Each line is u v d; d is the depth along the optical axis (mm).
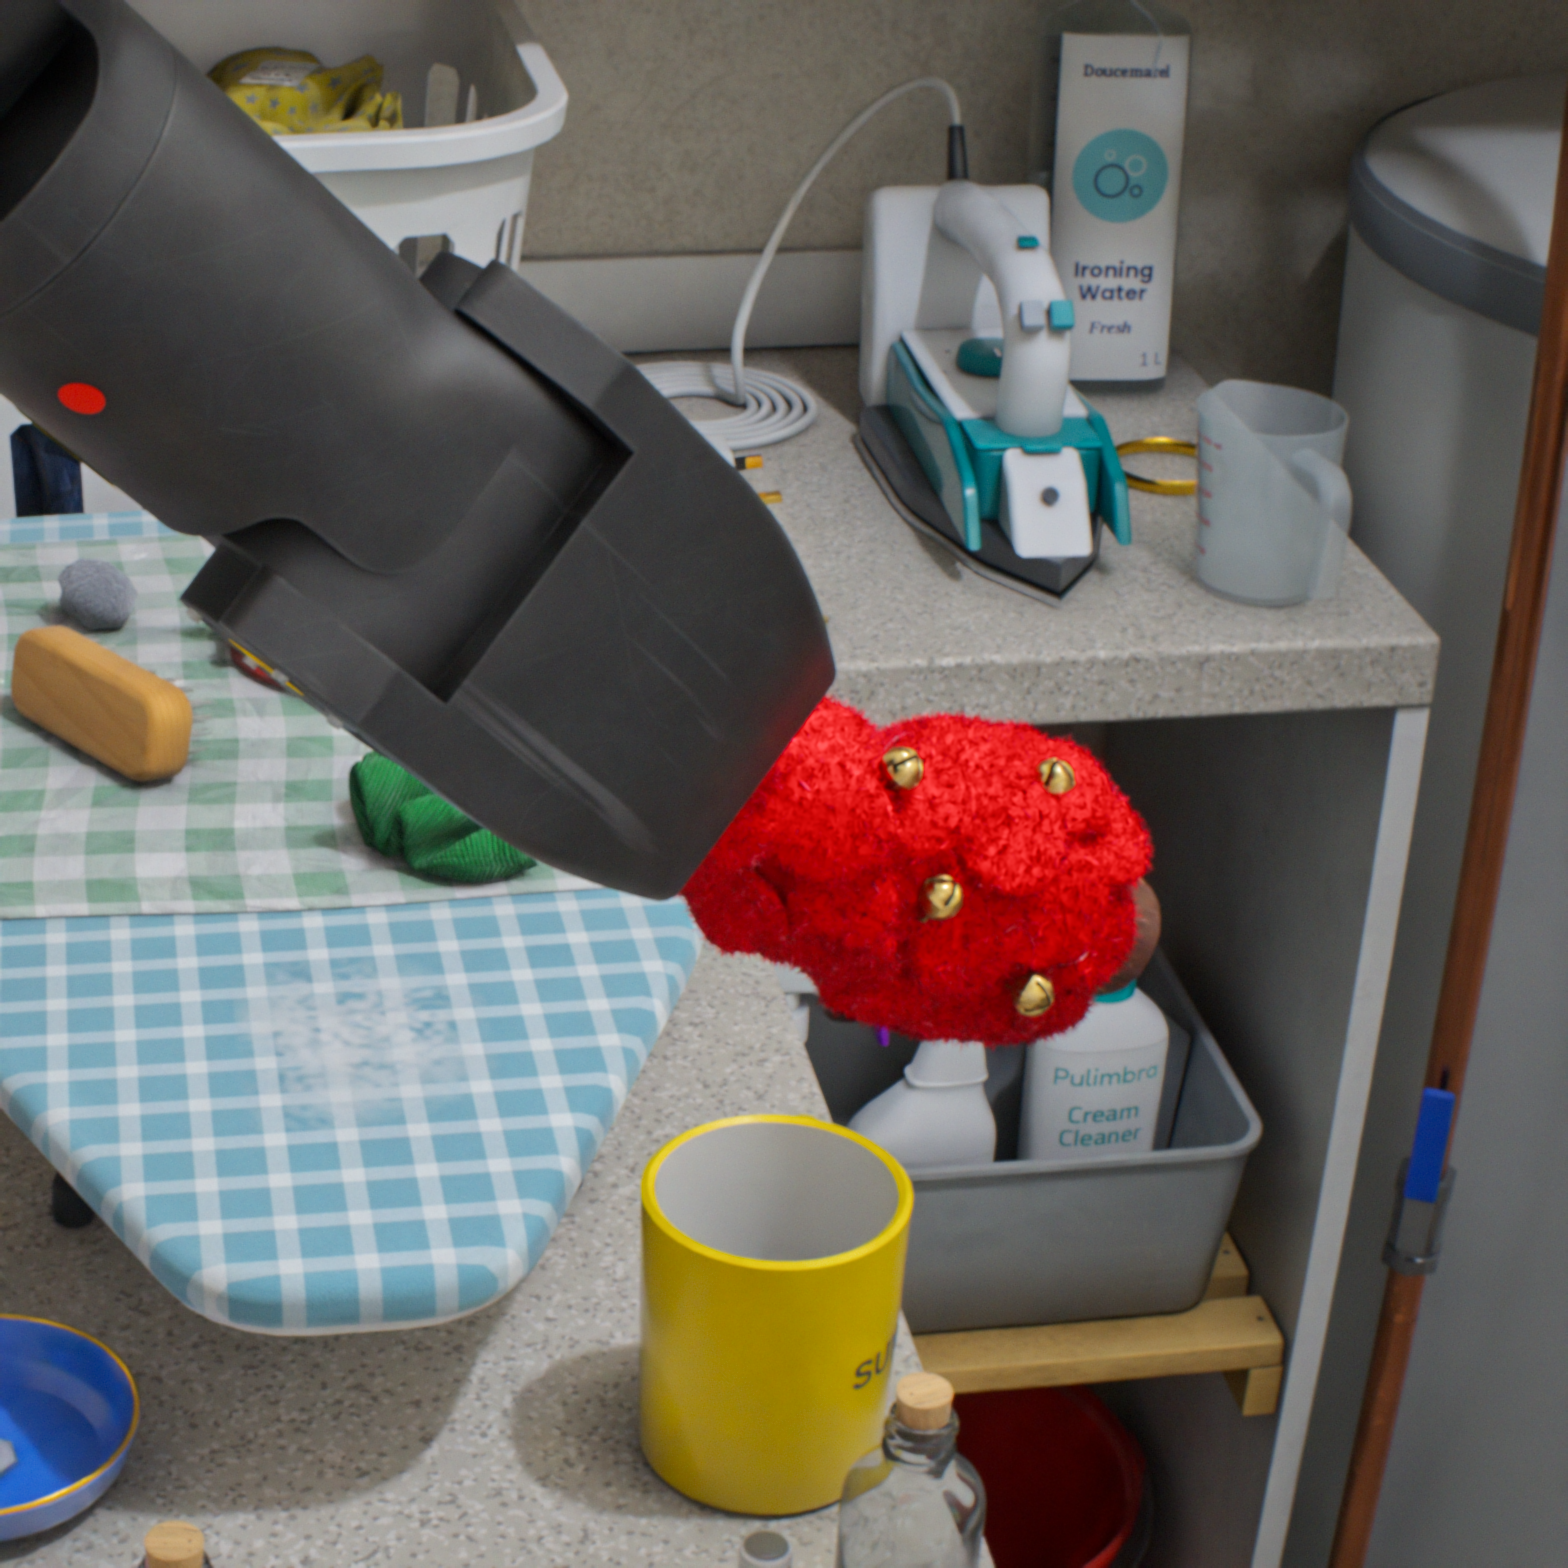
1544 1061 1568
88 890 1079
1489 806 1480
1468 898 1507
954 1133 1647
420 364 535
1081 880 664
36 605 1300
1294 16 1748
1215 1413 1783
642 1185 898
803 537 1566
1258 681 1444
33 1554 906
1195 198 1801
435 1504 920
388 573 545
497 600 560
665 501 563
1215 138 1783
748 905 652
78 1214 1050
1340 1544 1715
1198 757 1769
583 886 1068
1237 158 1789
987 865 652
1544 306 1364
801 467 1652
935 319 1651
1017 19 1745
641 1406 926
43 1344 971
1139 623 1461
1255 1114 1635
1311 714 1578
